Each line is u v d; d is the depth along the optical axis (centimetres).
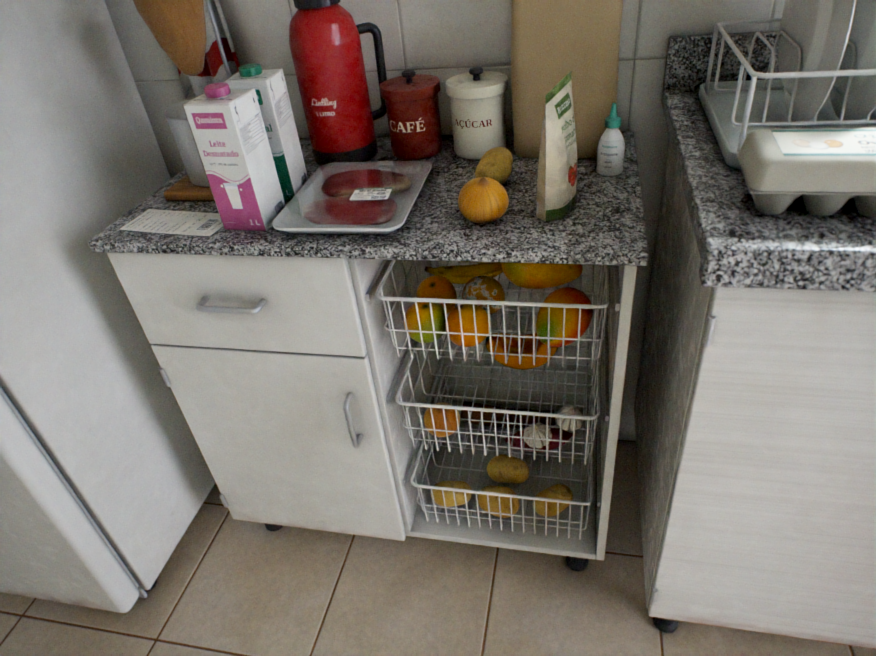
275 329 98.1
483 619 121.9
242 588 132.2
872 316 64.9
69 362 104.9
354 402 104.7
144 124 120.0
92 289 109.2
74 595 121.5
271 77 88.9
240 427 115.2
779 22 95.7
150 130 121.8
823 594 93.8
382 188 93.2
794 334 68.0
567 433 136.4
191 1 88.7
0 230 91.3
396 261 108.8
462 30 105.7
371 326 97.2
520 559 131.7
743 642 113.8
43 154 98.0
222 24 110.2
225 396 110.7
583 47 91.0
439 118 106.6
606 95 94.4
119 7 115.4
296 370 102.8
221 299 96.6
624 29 100.6
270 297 94.3
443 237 83.8
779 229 63.7
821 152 61.8
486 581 128.3
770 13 95.2
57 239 101.4
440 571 131.1
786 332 68.1
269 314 96.4
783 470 80.3
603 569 128.1
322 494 122.9
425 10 105.0
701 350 72.5
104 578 115.7
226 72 105.9
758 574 94.0
